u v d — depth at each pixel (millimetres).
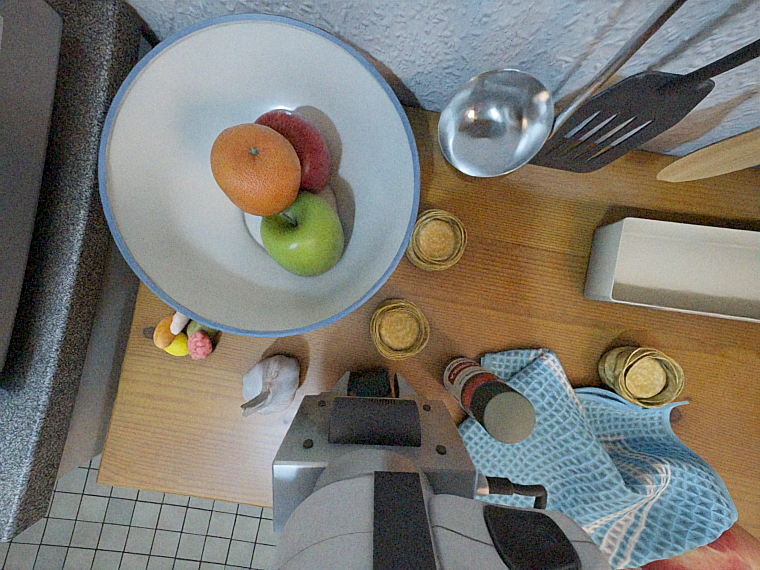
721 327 298
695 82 160
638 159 294
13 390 241
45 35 214
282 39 212
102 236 259
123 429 283
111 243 274
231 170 163
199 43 208
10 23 197
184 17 250
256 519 1148
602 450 239
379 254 231
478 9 194
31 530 1125
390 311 268
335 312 212
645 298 294
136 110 210
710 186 296
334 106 241
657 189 294
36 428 242
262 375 243
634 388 275
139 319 282
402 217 219
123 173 211
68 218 240
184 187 246
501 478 157
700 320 297
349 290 229
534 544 99
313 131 211
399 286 289
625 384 272
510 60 225
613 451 281
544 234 292
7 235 211
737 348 299
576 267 293
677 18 184
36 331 241
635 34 138
